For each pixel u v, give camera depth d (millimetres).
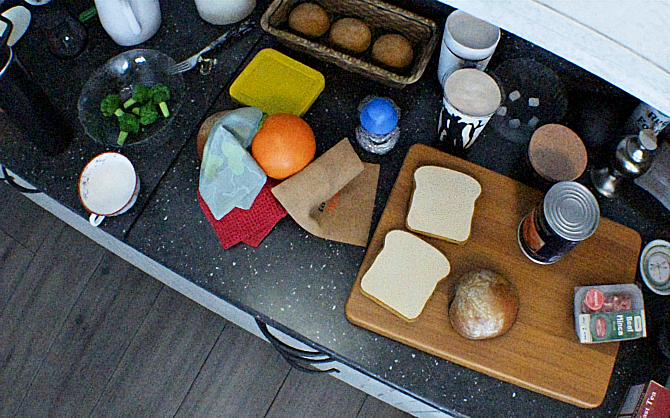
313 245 850
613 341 760
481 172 857
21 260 1764
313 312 813
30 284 1734
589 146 916
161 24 1002
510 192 845
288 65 916
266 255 843
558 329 769
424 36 949
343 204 872
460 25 844
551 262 801
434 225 811
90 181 847
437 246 813
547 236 724
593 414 755
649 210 876
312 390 1635
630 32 352
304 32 950
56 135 860
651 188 849
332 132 919
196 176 889
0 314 1691
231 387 1634
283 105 888
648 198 884
